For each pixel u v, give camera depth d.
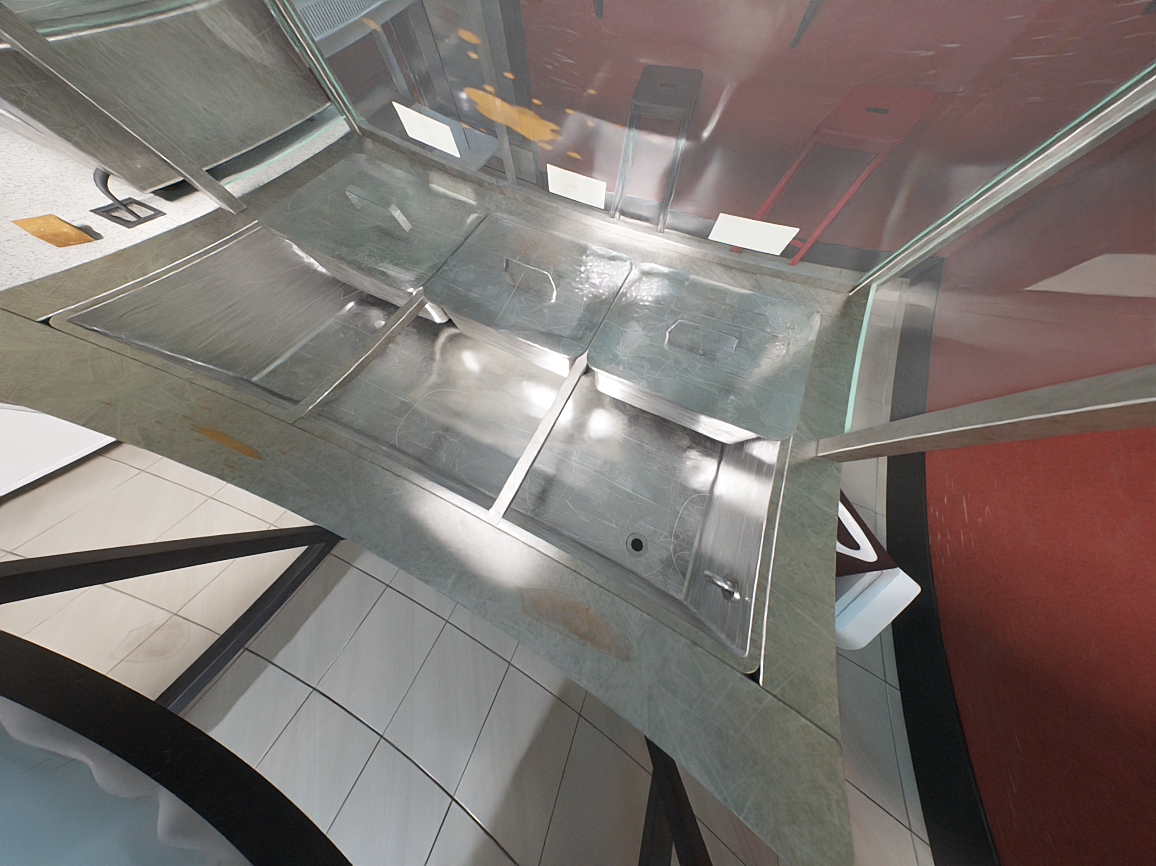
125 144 0.457
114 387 0.372
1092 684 0.757
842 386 0.371
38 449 1.153
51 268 0.436
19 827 0.314
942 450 1.104
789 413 0.351
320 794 0.891
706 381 0.373
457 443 0.498
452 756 0.898
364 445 0.356
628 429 0.507
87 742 0.363
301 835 0.355
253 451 0.340
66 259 0.442
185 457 0.339
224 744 0.938
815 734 0.247
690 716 0.248
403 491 0.320
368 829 0.865
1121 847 0.710
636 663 0.259
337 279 0.591
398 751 0.907
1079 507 0.845
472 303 0.430
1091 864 0.727
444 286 0.444
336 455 0.337
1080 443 0.891
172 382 0.375
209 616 1.050
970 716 0.858
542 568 0.288
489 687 0.946
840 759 0.244
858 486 1.196
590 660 0.260
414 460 0.445
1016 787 0.794
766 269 0.443
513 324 0.414
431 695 0.945
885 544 1.115
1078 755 0.751
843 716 0.937
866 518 1.149
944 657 0.911
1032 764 0.784
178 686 0.810
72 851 0.303
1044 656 0.803
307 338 0.585
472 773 0.886
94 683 0.412
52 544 1.154
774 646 0.265
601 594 0.278
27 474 1.171
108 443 1.289
